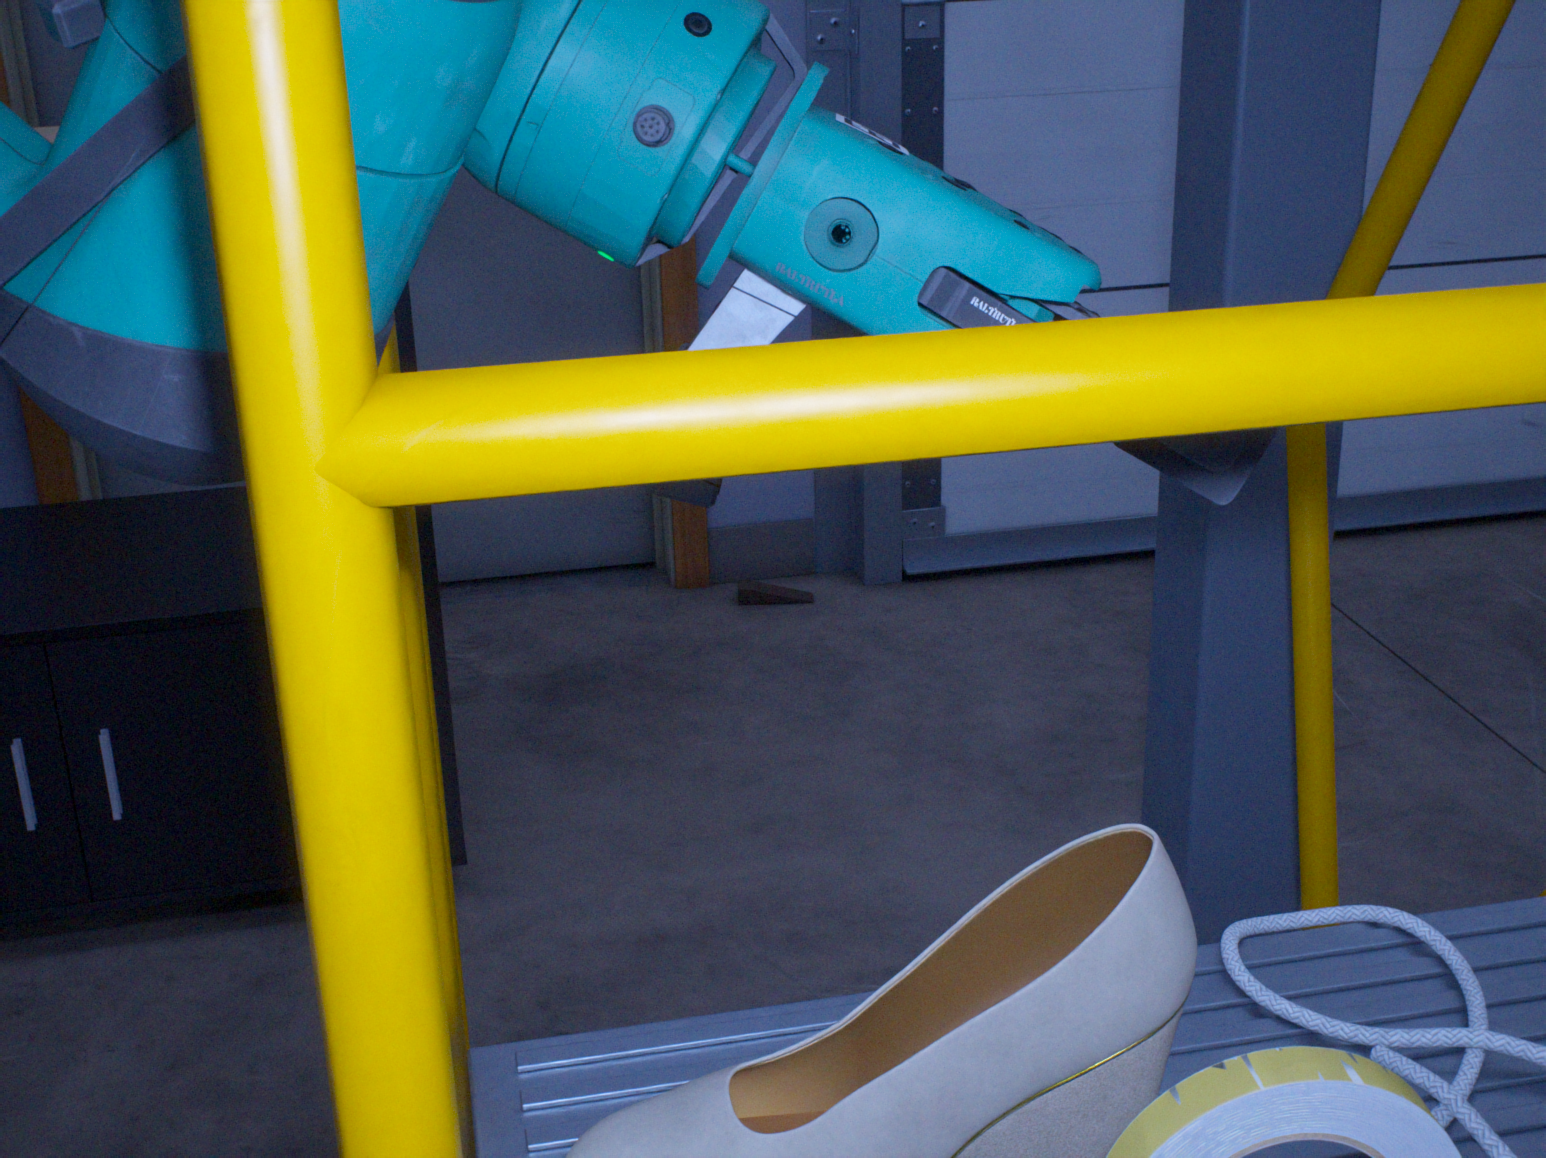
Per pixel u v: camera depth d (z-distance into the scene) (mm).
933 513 3170
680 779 2552
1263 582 1385
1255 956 849
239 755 2152
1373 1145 586
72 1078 1972
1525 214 3192
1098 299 3094
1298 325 357
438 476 330
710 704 2767
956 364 343
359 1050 369
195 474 500
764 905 2249
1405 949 857
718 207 2976
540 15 518
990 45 2907
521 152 535
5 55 2693
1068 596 3110
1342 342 356
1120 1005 668
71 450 2913
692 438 335
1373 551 3259
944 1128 676
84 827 2144
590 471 336
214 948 2196
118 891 2181
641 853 2371
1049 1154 695
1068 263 526
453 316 3052
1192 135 1322
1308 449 1172
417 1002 369
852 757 2598
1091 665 2856
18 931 2242
